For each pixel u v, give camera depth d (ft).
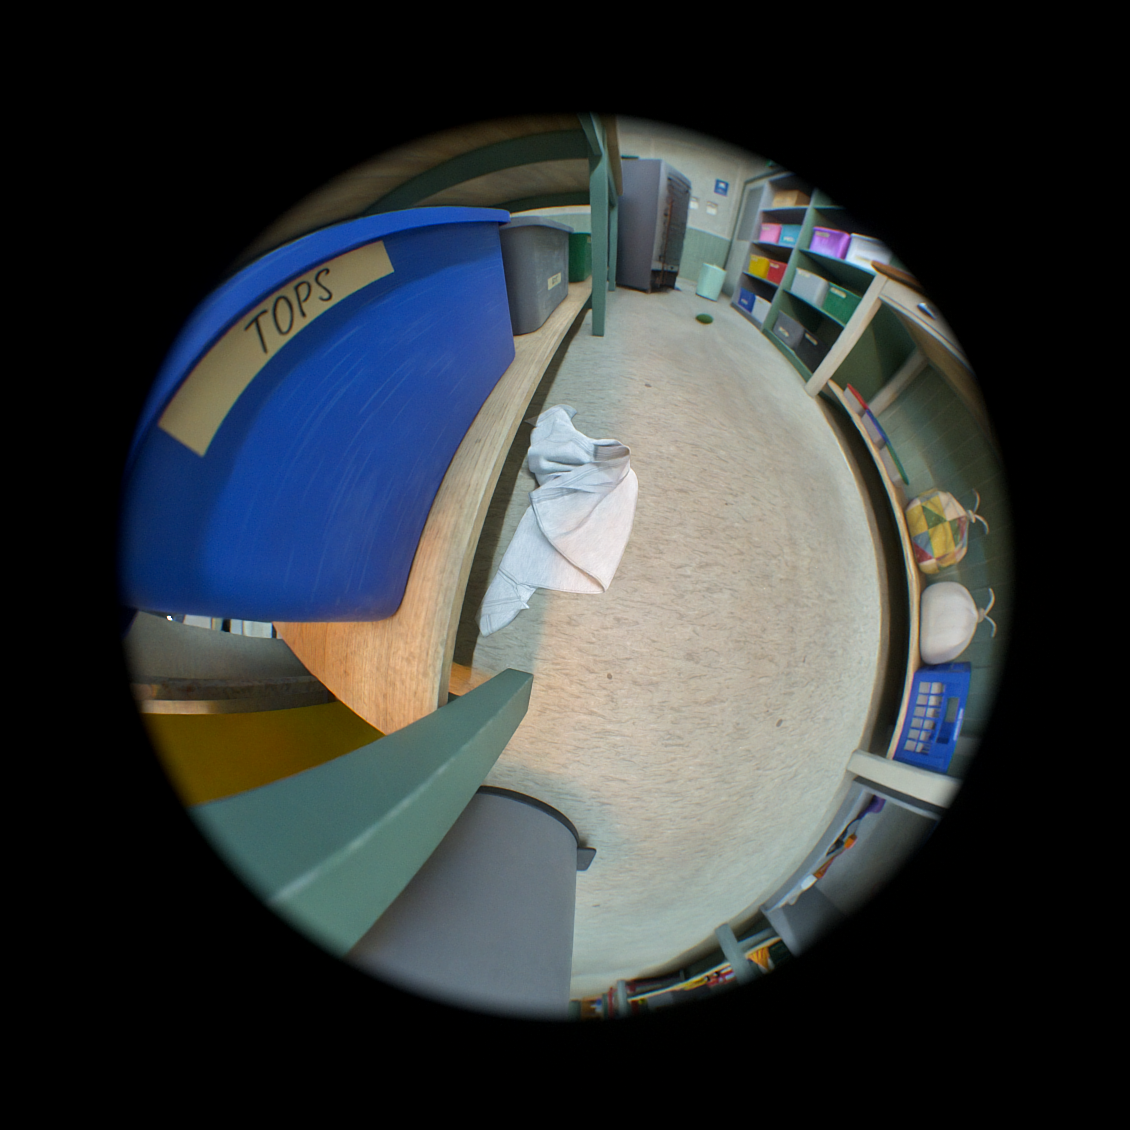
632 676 1.081
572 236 0.710
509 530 1.308
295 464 0.171
